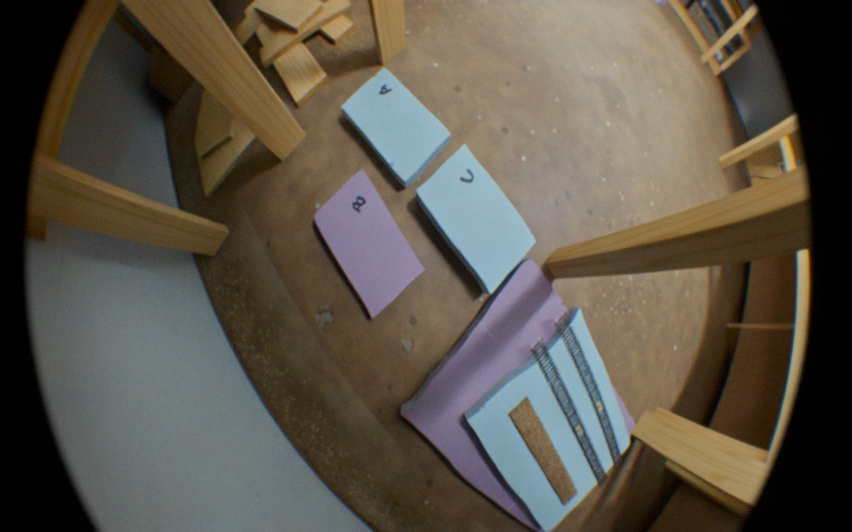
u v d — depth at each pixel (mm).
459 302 468
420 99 501
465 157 438
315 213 452
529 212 480
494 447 379
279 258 476
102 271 161
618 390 445
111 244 198
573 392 384
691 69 547
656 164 492
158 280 313
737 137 530
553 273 463
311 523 310
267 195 487
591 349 391
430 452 443
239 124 487
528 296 430
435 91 503
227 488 223
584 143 494
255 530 208
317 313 467
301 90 487
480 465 404
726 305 450
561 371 388
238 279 473
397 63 510
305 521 304
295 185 488
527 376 389
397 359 460
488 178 435
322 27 504
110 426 81
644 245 205
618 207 481
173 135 511
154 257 322
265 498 274
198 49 177
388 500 432
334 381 456
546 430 379
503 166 488
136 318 220
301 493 351
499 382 411
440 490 434
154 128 442
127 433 107
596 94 507
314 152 493
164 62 371
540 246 475
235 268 475
